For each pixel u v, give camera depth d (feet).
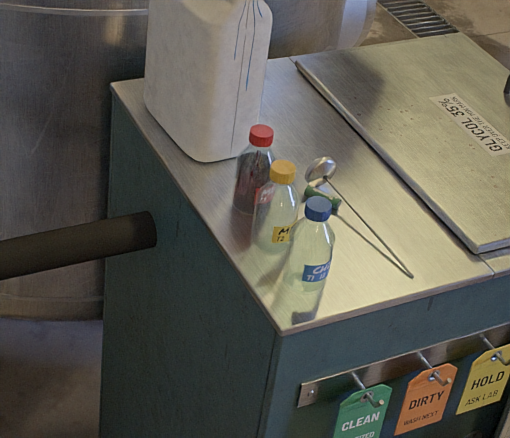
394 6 13.347
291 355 3.913
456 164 4.690
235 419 4.375
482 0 13.681
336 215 4.367
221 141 4.484
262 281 3.978
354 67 5.286
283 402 4.073
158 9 4.454
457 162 4.705
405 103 5.063
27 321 8.016
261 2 4.169
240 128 4.498
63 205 5.647
